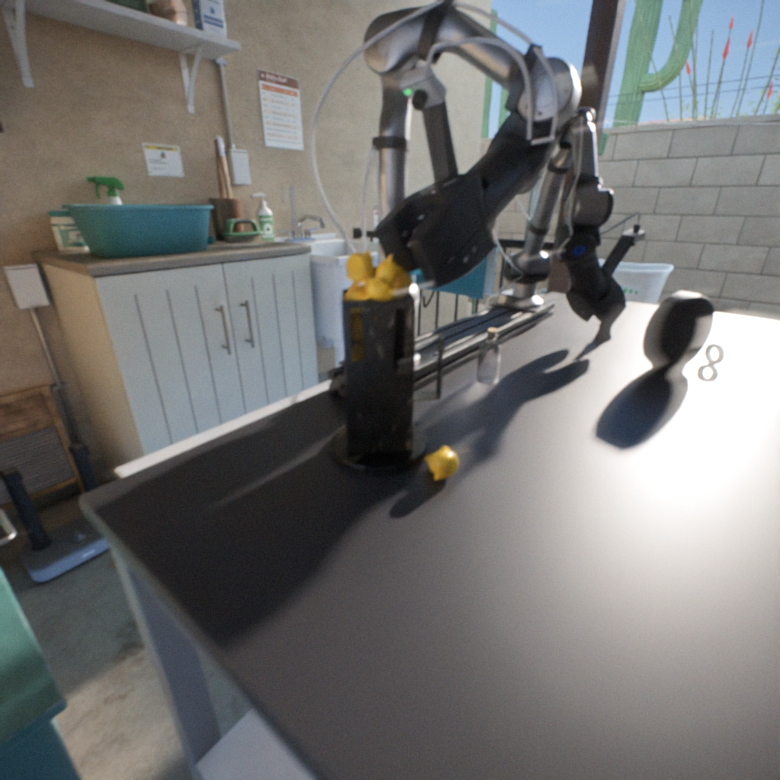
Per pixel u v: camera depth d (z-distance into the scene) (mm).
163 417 1349
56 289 1350
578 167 779
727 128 3046
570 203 781
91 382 1445
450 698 290
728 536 432
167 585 373
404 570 390
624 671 307
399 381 509
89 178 1374
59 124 1338
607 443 597
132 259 1193
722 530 440
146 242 1240
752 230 3136
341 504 474
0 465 1413
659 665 311
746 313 3312
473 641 327
